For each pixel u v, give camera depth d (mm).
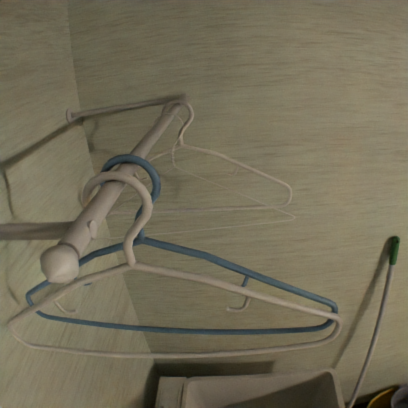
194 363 1234
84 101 786
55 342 570
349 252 959
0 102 462
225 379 1052
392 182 849
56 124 670
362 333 1136
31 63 549
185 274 305
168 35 708
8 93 483
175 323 1121
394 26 653
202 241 957
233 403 1119
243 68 739
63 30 667
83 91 774
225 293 1045
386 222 907
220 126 807
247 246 959
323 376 1035
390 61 699
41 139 608
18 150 526
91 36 708
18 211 519
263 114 788
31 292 407
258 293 317
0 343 401
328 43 696
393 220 903
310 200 886
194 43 716
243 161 845
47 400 476
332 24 672
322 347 1172
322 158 831
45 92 616
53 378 524
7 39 453
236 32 700
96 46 721
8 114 489
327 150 820
